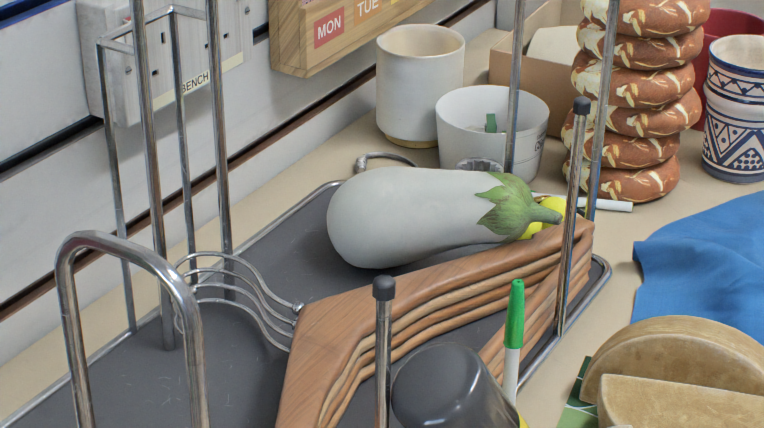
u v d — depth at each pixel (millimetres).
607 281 895
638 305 887
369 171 886
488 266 833
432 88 1066
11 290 816
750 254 933
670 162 1027
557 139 1127
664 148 1000
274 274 899
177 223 961
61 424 748
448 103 1075
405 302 791
